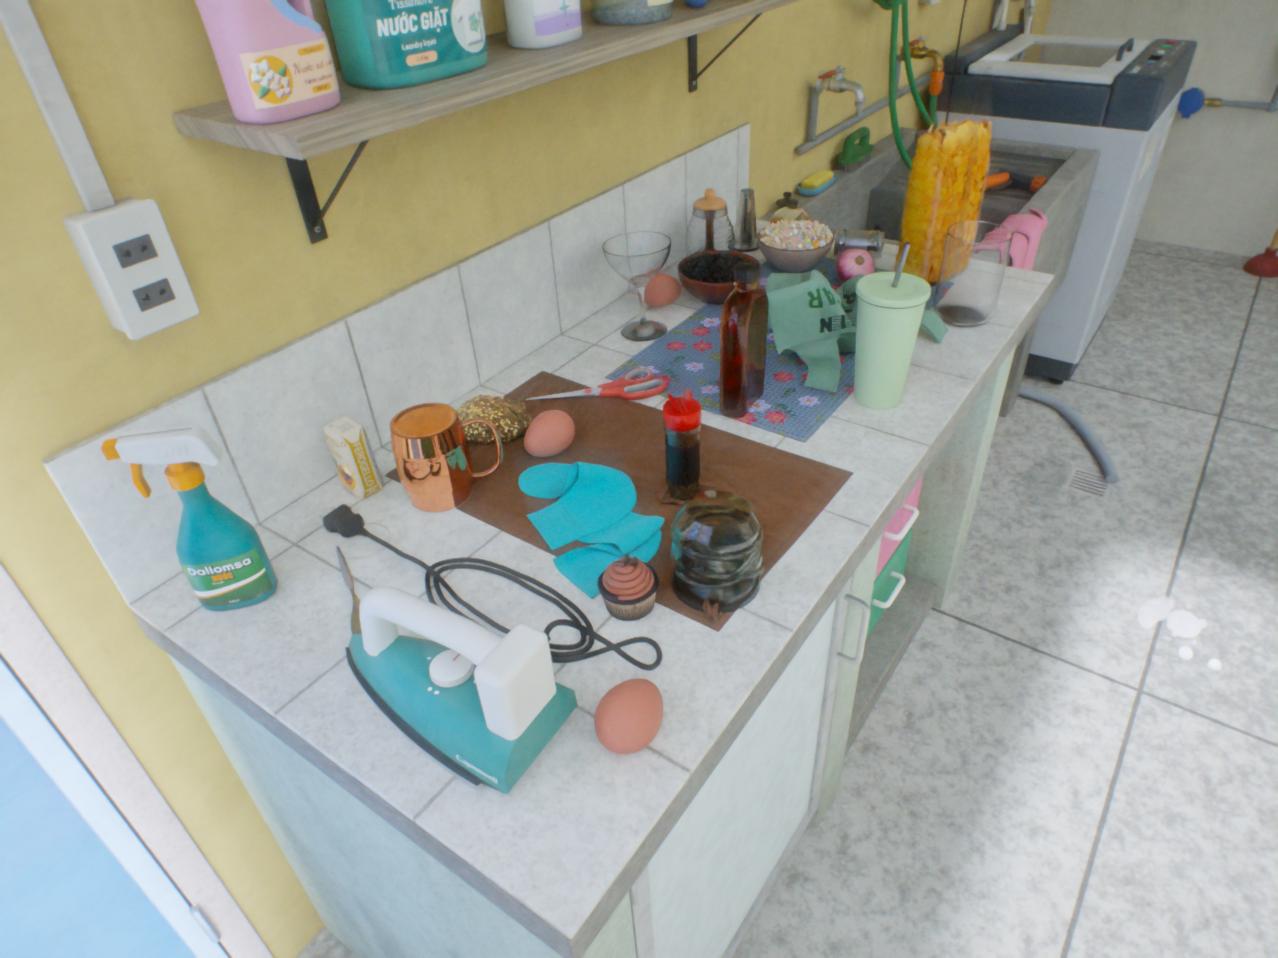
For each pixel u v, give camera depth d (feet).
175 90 2.701
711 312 4.827
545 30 3.278
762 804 3.852
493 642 2.276
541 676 2.322
